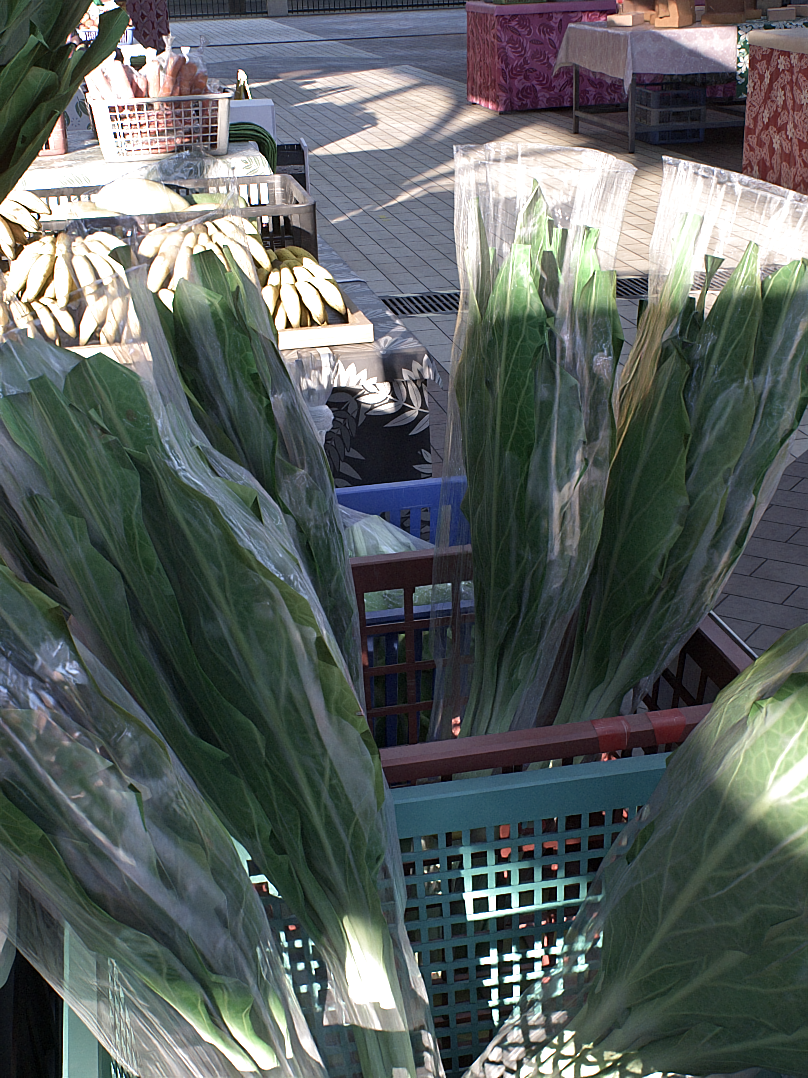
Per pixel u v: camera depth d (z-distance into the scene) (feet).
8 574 1.302
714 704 1.486
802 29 28.370
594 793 2.036
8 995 2.020
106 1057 1.588
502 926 2.232
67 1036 1.580
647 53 33.937
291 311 7.495
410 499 3.425
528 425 2.070
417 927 2.036
